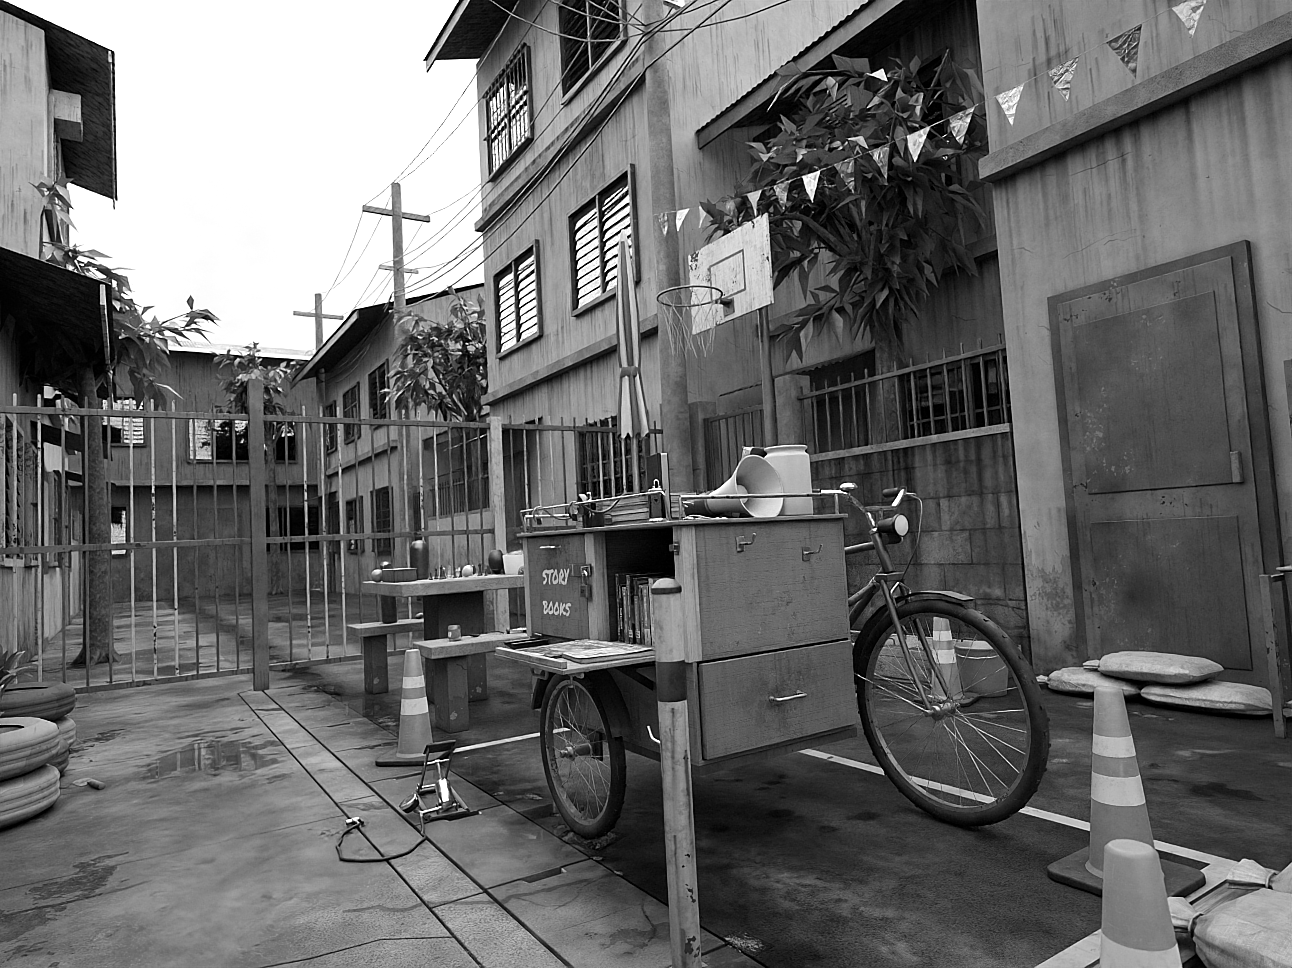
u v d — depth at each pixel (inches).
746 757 84.64
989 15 188.39
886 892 77.02
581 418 357.94
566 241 368.68
